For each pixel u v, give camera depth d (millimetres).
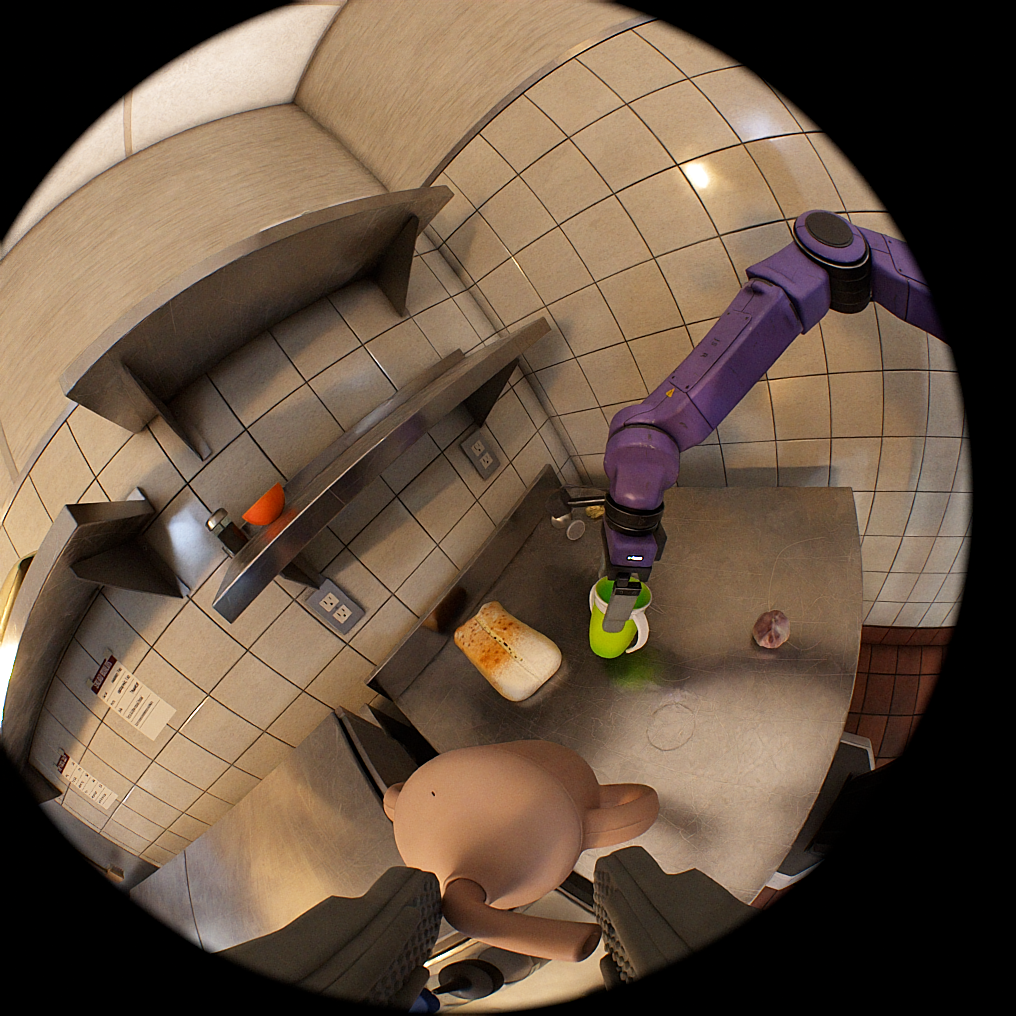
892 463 204
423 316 720
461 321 783
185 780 358
